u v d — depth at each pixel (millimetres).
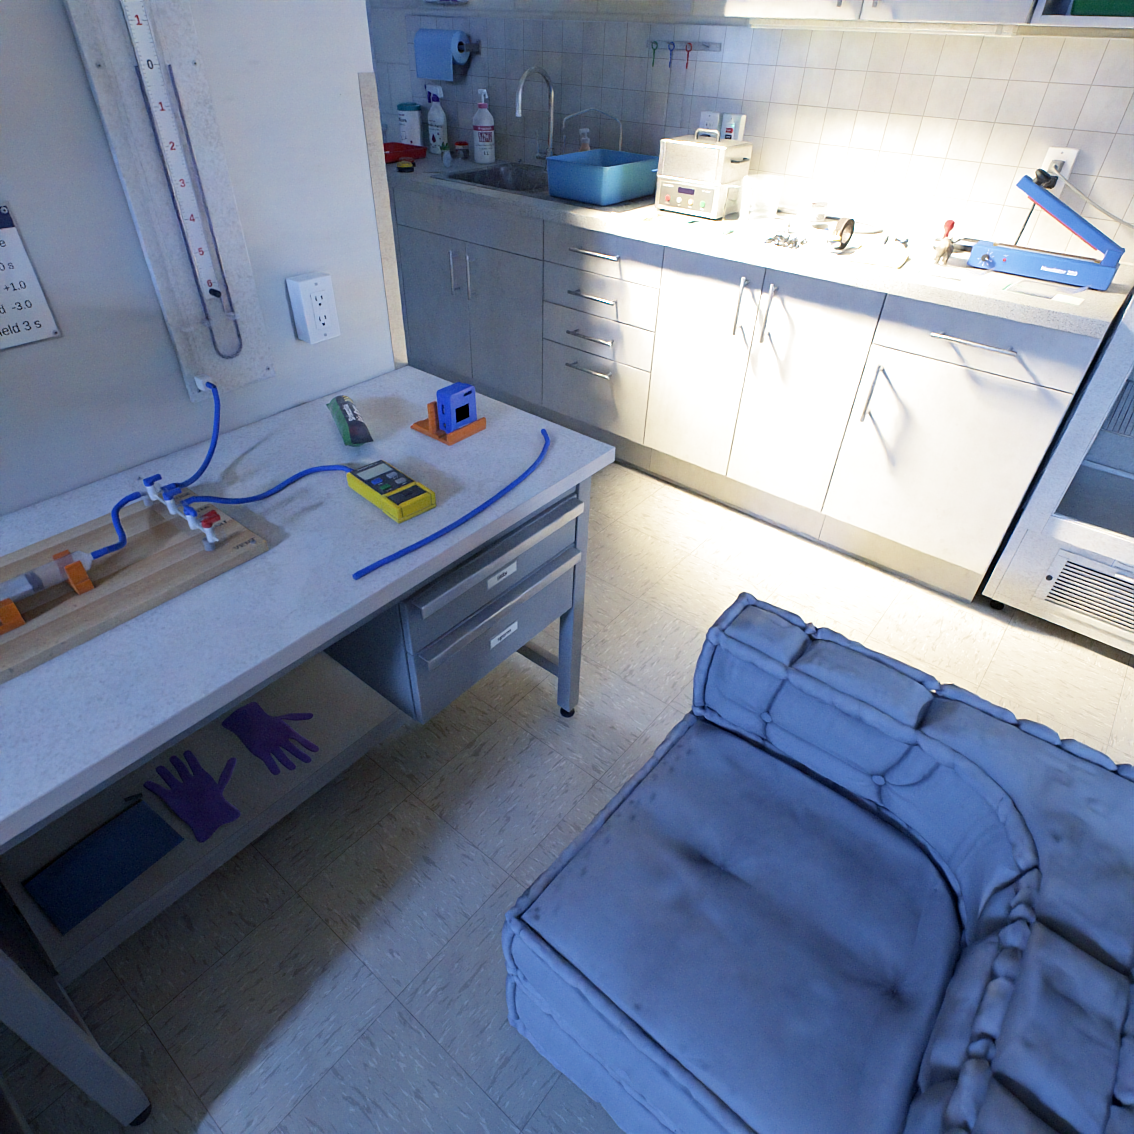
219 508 1162
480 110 2958
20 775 752
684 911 1062
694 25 2400
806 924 1058
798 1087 889
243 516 1145
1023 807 991
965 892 1049
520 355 2843
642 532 2467
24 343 1162
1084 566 1942
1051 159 1953
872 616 2145
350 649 1342
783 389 2195
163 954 1333
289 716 1559
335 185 1340
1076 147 1936
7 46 919
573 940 1022
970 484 1973
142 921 1249
